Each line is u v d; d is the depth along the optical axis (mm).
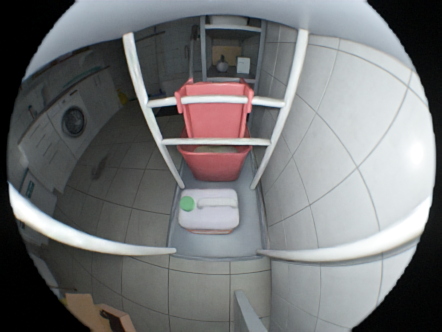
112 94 1375
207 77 718
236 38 903
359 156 137
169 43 1307
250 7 80
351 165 160
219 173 580
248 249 435
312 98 273
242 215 540
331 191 216
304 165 344
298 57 165
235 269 463
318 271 168
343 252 71
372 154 104
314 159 294
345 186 173
